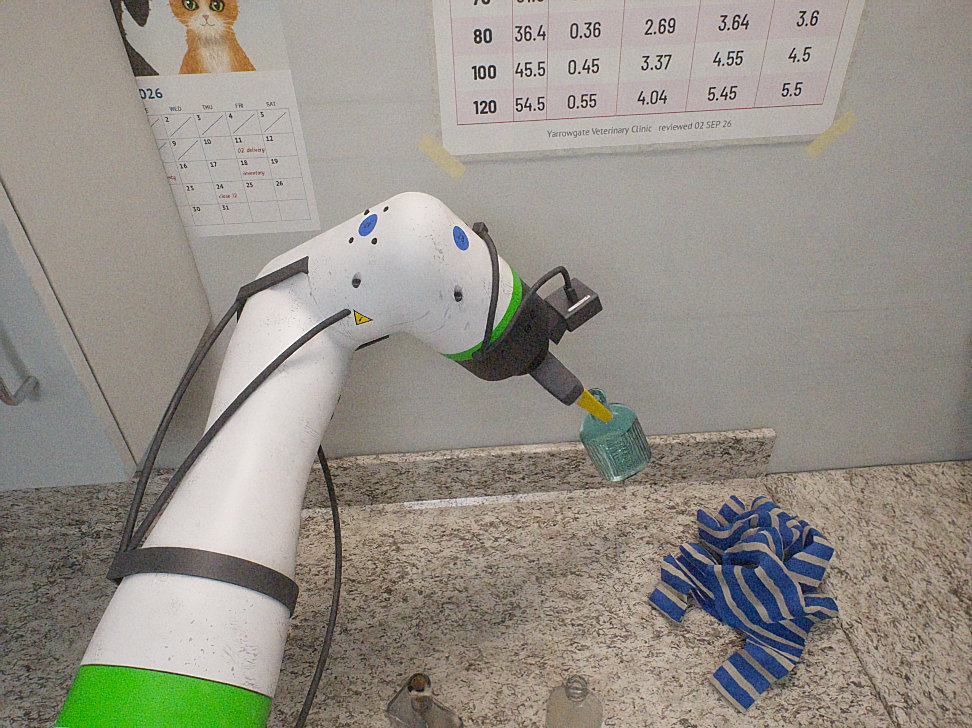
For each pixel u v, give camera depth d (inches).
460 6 26.31
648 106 29.07
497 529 39.98
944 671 32.23
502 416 39.16
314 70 27.40
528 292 23.15
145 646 15.85
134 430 25.12
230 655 16.42
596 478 41.36
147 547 17.55
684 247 33.34
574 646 33.86
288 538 19.28
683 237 33.01
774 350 37.57
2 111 18.81
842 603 35.33
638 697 31.69
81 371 21.88
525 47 27.34
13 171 19.12
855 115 29.96
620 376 37.96
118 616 16.55
